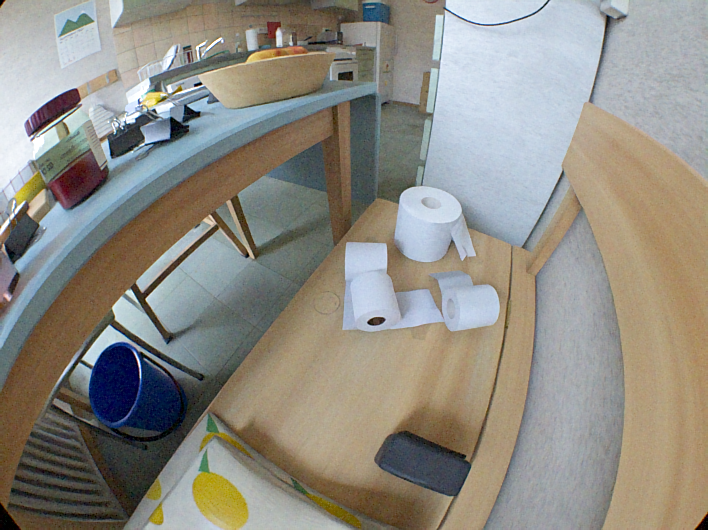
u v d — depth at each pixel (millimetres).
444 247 442
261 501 153
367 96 428
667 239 77
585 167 235
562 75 277
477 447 235
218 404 271
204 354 738
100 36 457
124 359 498
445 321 369
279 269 1027
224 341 783
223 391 286
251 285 964
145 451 434
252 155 281
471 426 256
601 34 160
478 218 615
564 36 217
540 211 500
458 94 429
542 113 356
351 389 302
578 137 261
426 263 461
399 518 174
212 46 1138
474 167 528
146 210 177
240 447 226
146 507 117
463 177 561
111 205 114
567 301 294
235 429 249
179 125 198
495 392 286
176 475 172
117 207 118
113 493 234
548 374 264
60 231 97
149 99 488
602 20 136
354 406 285
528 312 376
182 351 733
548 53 263
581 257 287
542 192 468
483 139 471
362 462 232
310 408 281
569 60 246
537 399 258
